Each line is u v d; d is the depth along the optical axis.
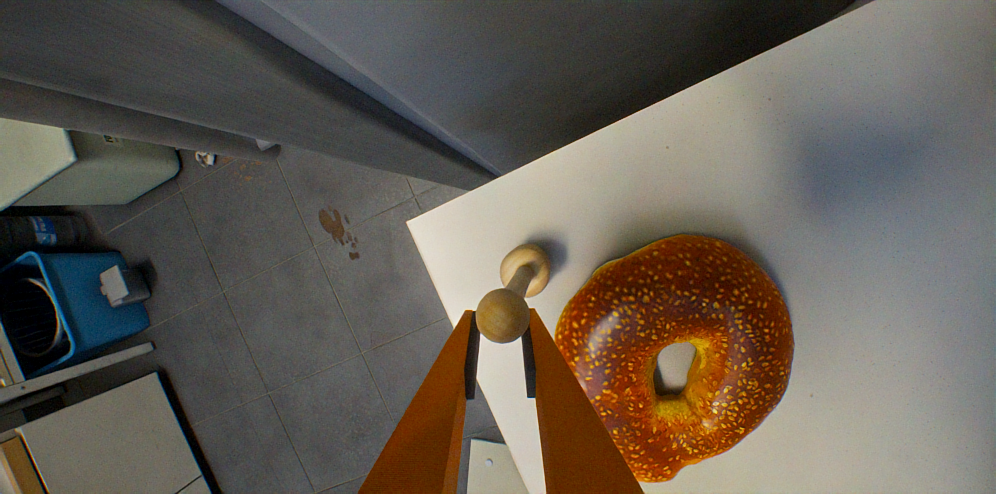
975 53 0.175
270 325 1.173
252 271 1.173
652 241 0.197
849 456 0.190
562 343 0.183
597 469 0.063
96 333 1.055
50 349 1.018
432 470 0.064
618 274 0.175
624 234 0.198
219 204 1.176
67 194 0.990
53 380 0.947
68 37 0.101
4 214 1.277
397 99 0.257
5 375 0.866
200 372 1.209
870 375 0.187
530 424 0.208
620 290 0.172
